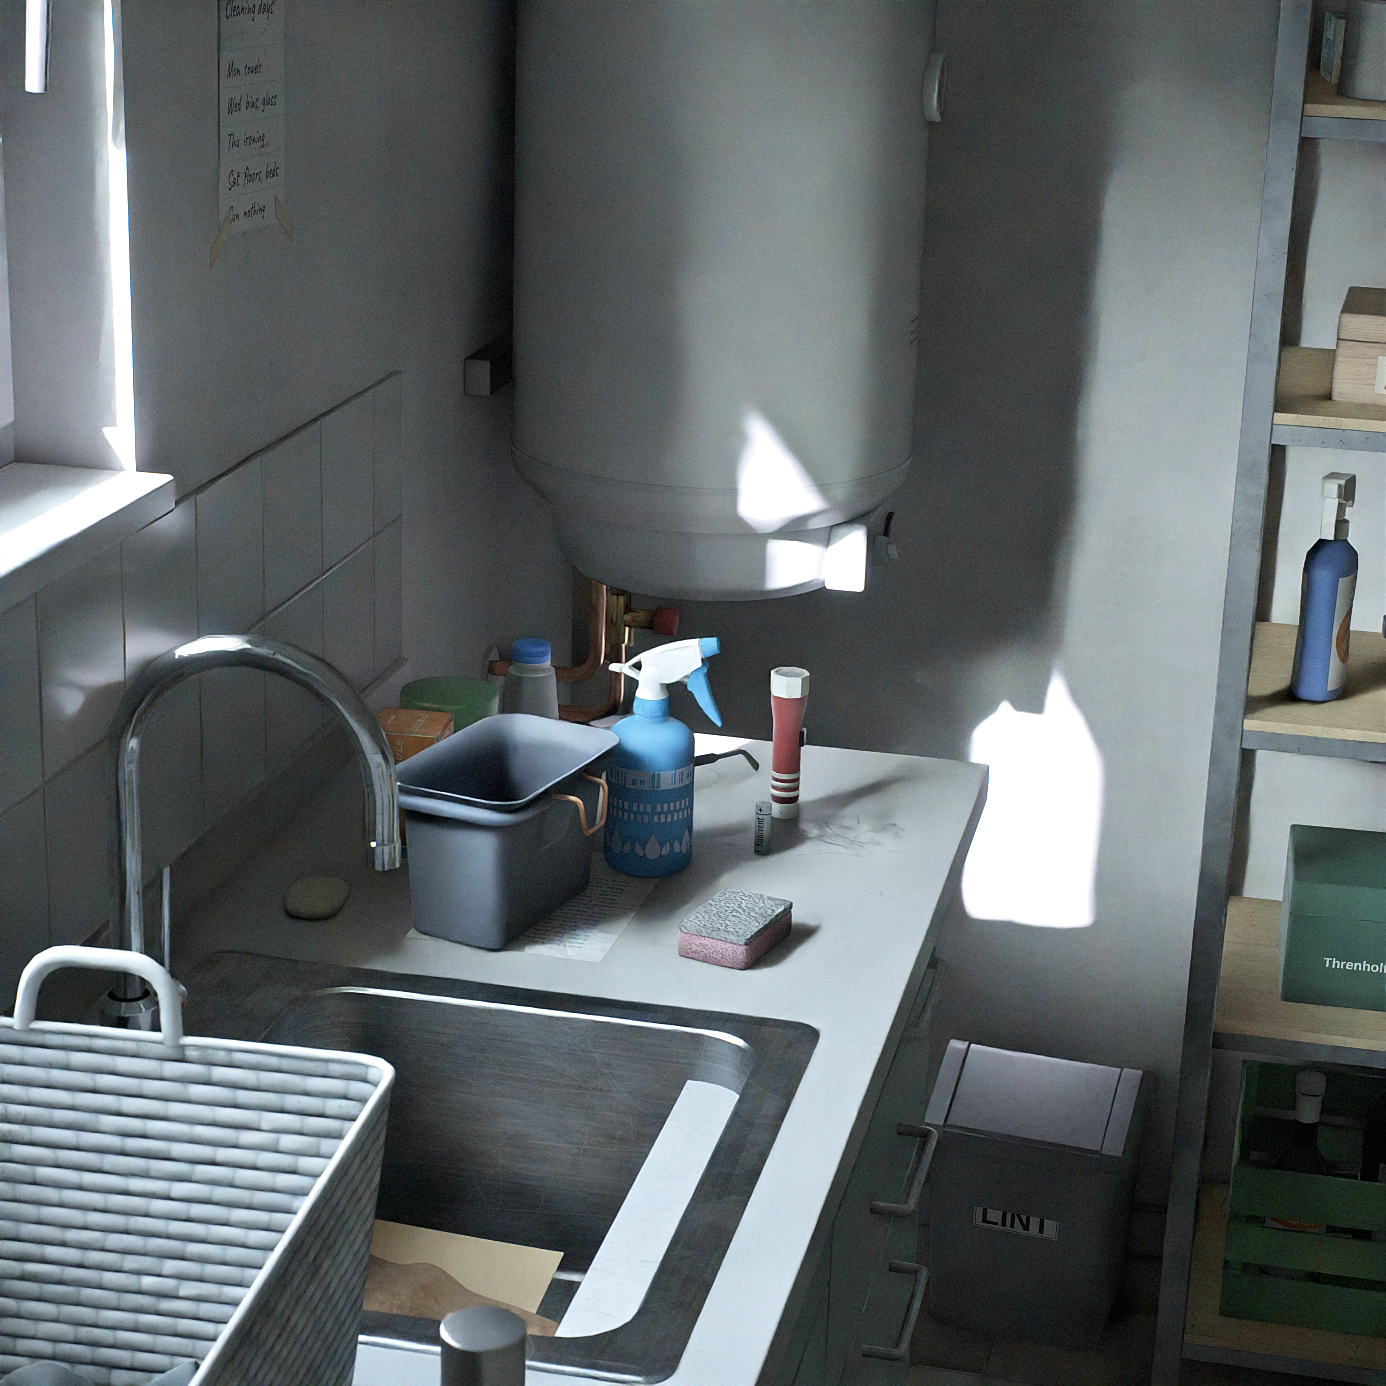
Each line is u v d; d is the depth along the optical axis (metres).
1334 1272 3.272
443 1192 2.247
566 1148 2.214
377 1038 2.226
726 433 2.921
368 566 2.760
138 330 2.177
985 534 3.466
